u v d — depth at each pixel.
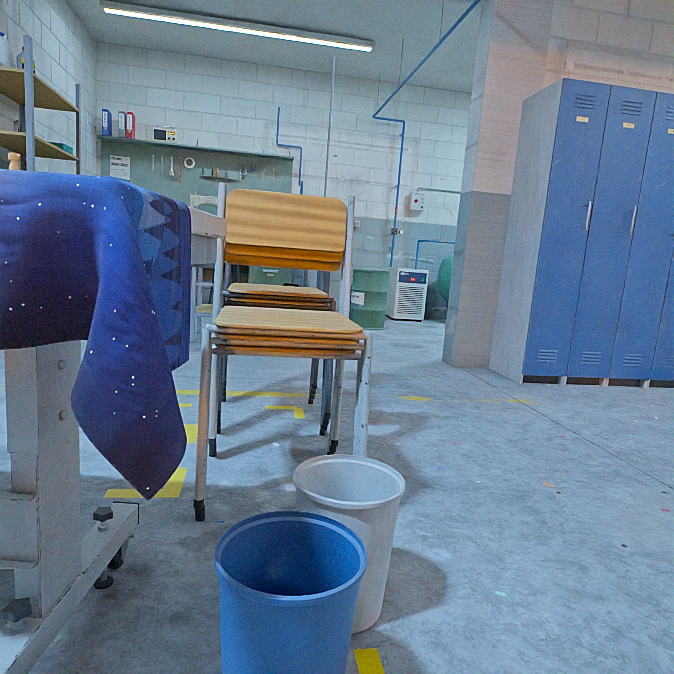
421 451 1.910
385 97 6.044
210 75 5.702
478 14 4.258
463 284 3.457
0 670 0.673
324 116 5.972
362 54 5.277
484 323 3.532
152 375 0.499
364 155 6.124
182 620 0.958
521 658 0.928
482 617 1.029
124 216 0.501
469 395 2.796
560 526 1.423
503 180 3.373
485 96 3.257
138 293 0.494
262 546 0.824
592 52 3.321
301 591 0.847
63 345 0.769
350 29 4.720
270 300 1.840
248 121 5.849
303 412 2.270
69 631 0.910
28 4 3.870
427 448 1.946
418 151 6.219
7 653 0.701
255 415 2.180
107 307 0.483
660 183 3.068
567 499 1.598
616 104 2.936
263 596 0.629
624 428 2.401
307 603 0.631
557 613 1.058
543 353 3.142
